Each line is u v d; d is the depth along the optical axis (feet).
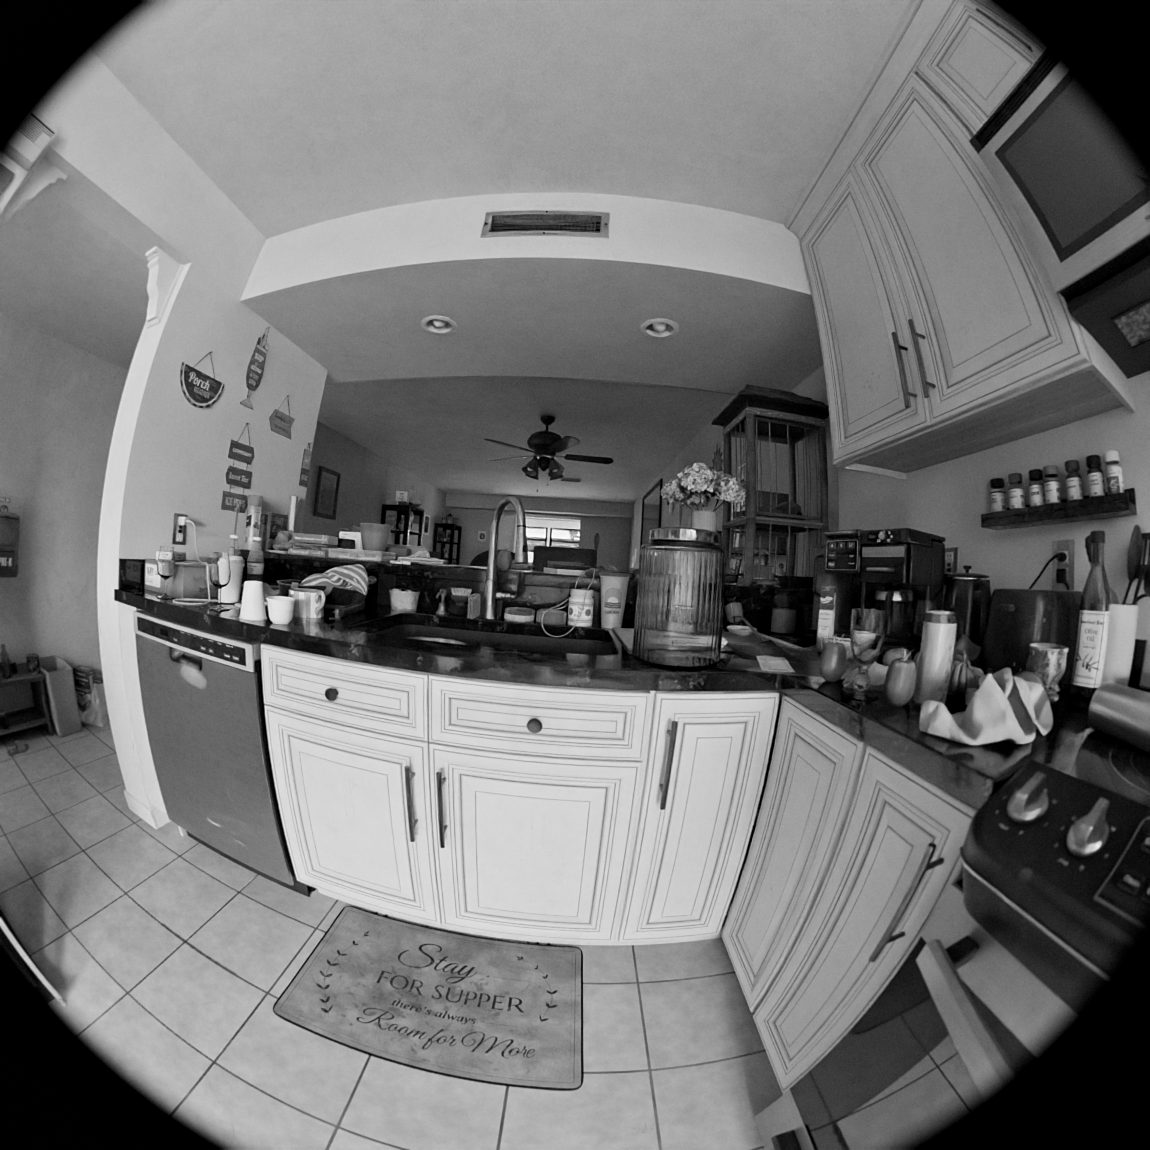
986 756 0.902
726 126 2.610
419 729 2.633
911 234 1.978
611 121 2.795
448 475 22.681
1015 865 0.423
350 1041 1.234
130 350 4.269
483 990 2.130
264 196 3.207
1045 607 1.274
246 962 1.589
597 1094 1.098
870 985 0.820
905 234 2.061
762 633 4.325
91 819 1.955
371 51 1.610
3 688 1.983
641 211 3.924
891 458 3.316
